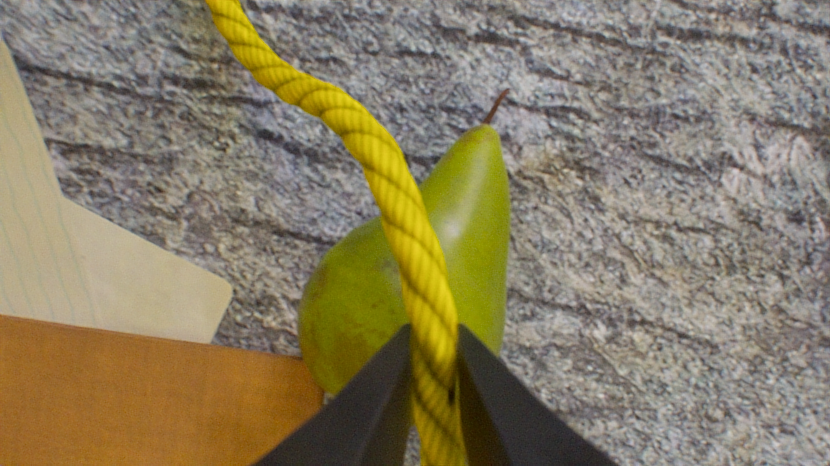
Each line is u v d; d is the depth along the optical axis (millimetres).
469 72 184
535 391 195
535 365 194
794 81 182
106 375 194
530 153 187
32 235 193
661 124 185
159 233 193
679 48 182
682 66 183
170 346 192
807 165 185
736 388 193
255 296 194
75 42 187
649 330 192
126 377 194
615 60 183
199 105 188
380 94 186
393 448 98
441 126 187
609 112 185
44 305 195
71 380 194
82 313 195
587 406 195
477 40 183
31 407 196
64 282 194
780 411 194
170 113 188
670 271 190
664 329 192
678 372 193
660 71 183
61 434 196
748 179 186
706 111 184
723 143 185
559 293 191
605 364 194
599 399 195
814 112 183
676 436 196
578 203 188
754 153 185
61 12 186
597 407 195
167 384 194
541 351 194
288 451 77
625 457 197
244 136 189
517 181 188
